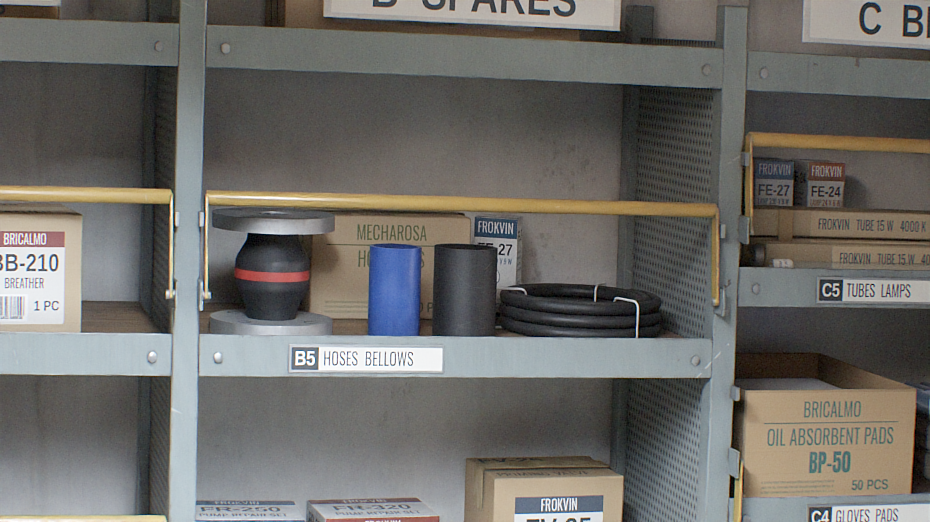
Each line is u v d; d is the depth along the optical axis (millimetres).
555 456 3209
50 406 3001
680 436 2966
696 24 3214
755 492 2875
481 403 3171
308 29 2633
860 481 2920
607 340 2770
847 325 3321
